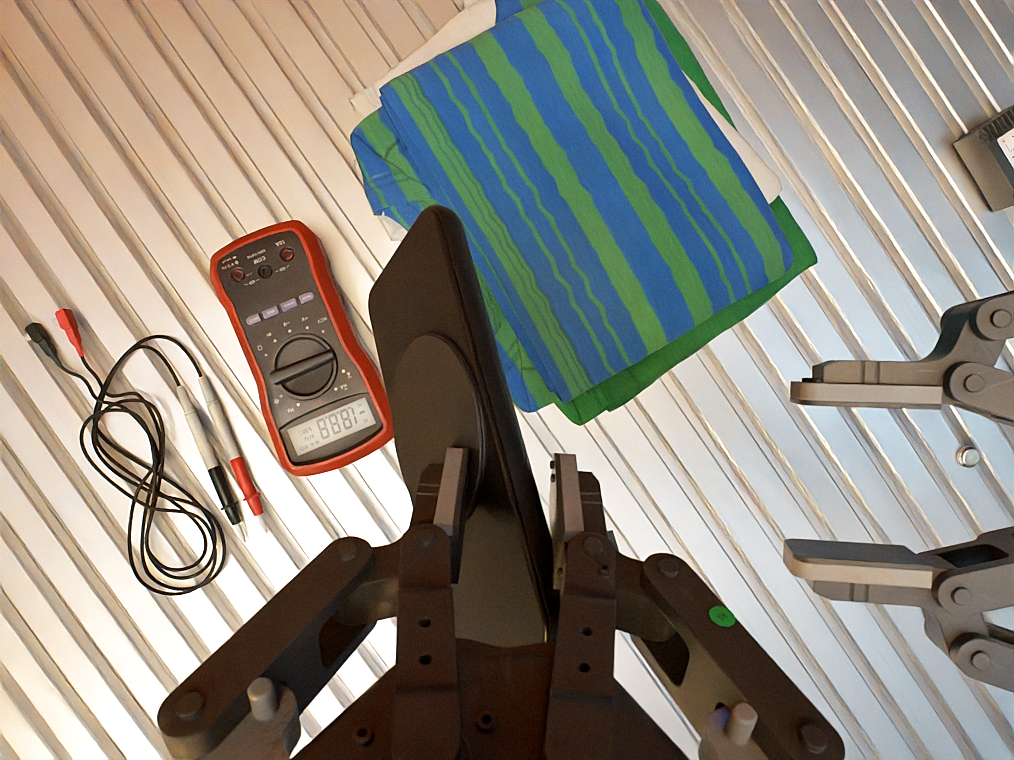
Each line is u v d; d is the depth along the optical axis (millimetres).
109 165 438
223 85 441
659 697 457
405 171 428
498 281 438
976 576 183
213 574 444
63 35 436
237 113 441
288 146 455
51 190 438
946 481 469
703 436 469
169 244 440
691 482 462
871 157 460
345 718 126
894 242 462
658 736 125
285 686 137
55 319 431
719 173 425
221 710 124
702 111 427
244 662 133
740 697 133
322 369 406
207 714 123
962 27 462
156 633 442
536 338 429
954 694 466
